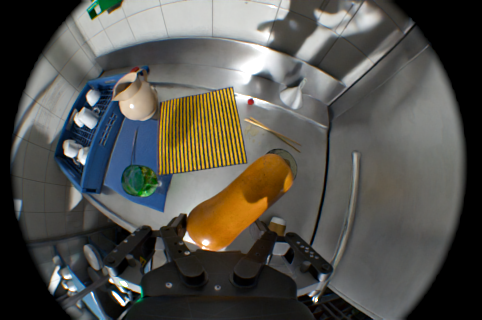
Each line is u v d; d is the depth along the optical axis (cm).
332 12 11.2
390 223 12.9
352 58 22.7
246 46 32.7
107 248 71.9
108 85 37.9
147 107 32.5
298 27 21.7
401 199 11.8
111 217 29.8
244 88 43.4
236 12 21.2
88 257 38.1
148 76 41.2
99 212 68.5
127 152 36.4
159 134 38.7
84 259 35.8
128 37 25.0
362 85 26.8
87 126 31.5
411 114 9.4
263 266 6.3
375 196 19.6
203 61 42.4
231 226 11.4
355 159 27.1
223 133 40.9
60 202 26.4
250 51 34.6
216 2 17.4
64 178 31.8
